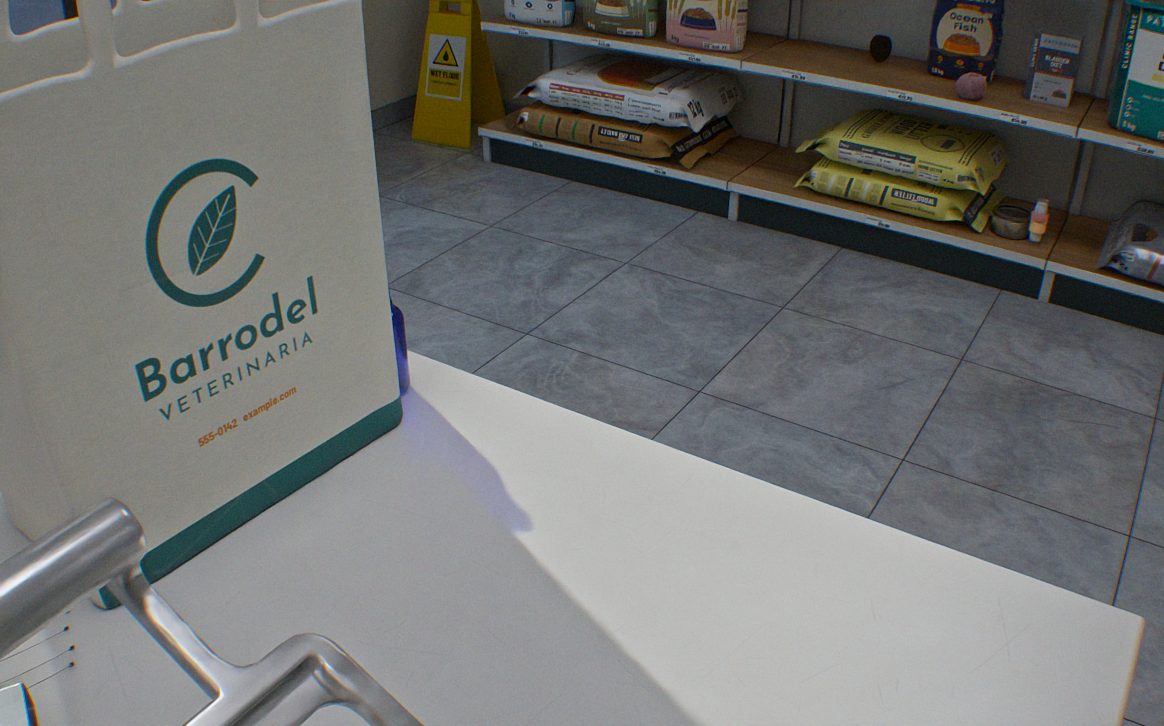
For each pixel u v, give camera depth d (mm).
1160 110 2369
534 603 506
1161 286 2541
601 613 500
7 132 372
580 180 3483
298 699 270
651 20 3144
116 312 444
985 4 2682
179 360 483
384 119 4024
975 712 441
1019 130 2952
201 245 472
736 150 3376
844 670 466
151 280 455
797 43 3160
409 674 464
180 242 461
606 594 511
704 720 442
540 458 610
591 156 3365
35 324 410
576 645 481
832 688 456
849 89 2802
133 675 457
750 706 448
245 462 541
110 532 244
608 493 582
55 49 483
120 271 439
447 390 675
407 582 518
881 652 475
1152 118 2391
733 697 453
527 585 517
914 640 481
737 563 531
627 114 3211
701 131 3339
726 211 3215
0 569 227
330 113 511
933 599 505
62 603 233
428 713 445
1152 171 2773
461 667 469
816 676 463
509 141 3531
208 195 466
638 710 447
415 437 629
